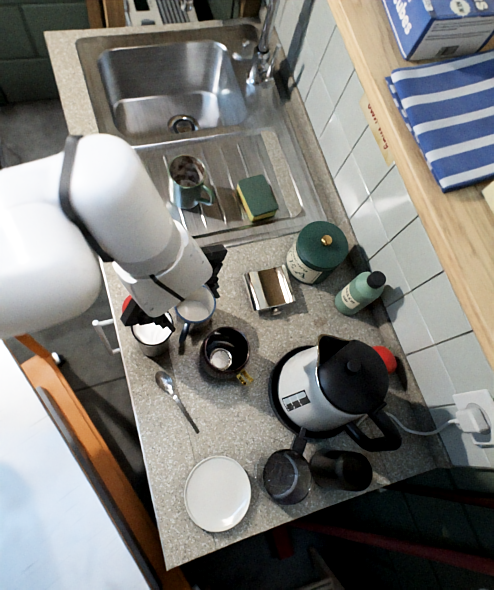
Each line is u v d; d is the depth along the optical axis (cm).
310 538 167.4
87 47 111.3
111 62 115.3
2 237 35.4
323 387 71.0
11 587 74.9
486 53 55.1
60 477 80.6
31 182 38.0
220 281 97.5
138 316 57.9
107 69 115.9
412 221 82.3
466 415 75.3
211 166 107.1
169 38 116.4
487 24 52.2
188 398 88.4
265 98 115.4
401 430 93.3
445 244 47.2
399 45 54.6
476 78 54.1
